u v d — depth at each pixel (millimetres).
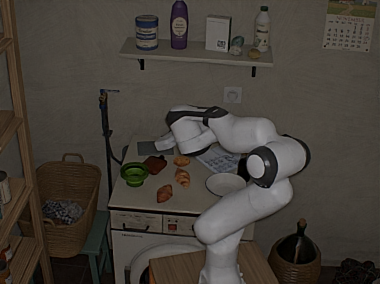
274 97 2622
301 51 2487
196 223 1756
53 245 2500
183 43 2396
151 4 2434
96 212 2849
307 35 2444
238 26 2453
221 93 2637
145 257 2326
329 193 2886
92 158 2903
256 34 2384
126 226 2289
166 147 2008
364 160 2760
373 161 2758
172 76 2613
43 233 2293
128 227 2291
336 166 2794
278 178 1562
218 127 1710
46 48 2591
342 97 2588
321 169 2812
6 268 2031
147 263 2334
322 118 2657
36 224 2241
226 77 2591
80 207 2791
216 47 2402
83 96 2712
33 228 2431
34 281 2784
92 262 2664
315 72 2535
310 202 2928
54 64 2633
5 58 2522
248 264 2105
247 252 2162
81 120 2786
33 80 2689
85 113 2762
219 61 2336
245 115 2688
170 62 2576
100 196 3033
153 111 2722
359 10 2354
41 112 2782
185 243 2328
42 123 2817
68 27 2525
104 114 2704
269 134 1613
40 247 2293
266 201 1611
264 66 2328
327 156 2768
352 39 2428
